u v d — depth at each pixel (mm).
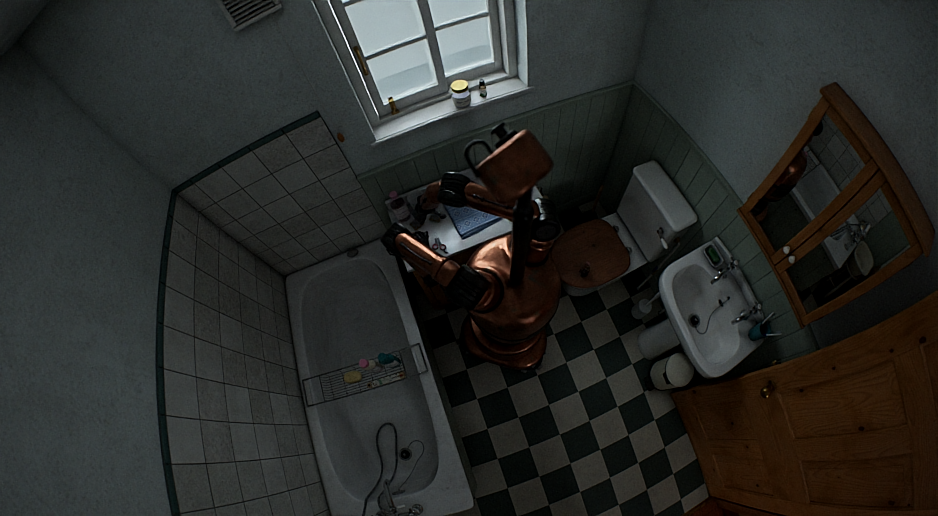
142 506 554
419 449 1758
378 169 1506
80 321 640
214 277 1348
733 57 745
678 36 967
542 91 1373
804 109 525
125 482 551
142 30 700
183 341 1020
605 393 1746
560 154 1775
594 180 2114
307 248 1871
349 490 1407
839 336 511
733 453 989
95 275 742
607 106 1522
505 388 1938
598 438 1635
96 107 813
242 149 1205
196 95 959
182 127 1035
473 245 1554
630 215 1674
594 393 1767
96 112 827
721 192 1083
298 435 1456
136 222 984
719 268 1143
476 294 1015
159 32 731
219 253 1449
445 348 2152
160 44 763
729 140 945
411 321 1714
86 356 620
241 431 1100
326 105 1176
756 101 729
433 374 1588
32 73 554
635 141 1613
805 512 407
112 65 735
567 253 1763
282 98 1093
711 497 1175
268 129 1181
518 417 1835
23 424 358
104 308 740
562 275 1719
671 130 1281
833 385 430
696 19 824
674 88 1149
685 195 1348
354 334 2188
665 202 1366
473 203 1042
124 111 880
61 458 414
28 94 546
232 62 916
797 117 568
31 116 563
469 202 1042
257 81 1005
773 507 619
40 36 516
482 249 1268
